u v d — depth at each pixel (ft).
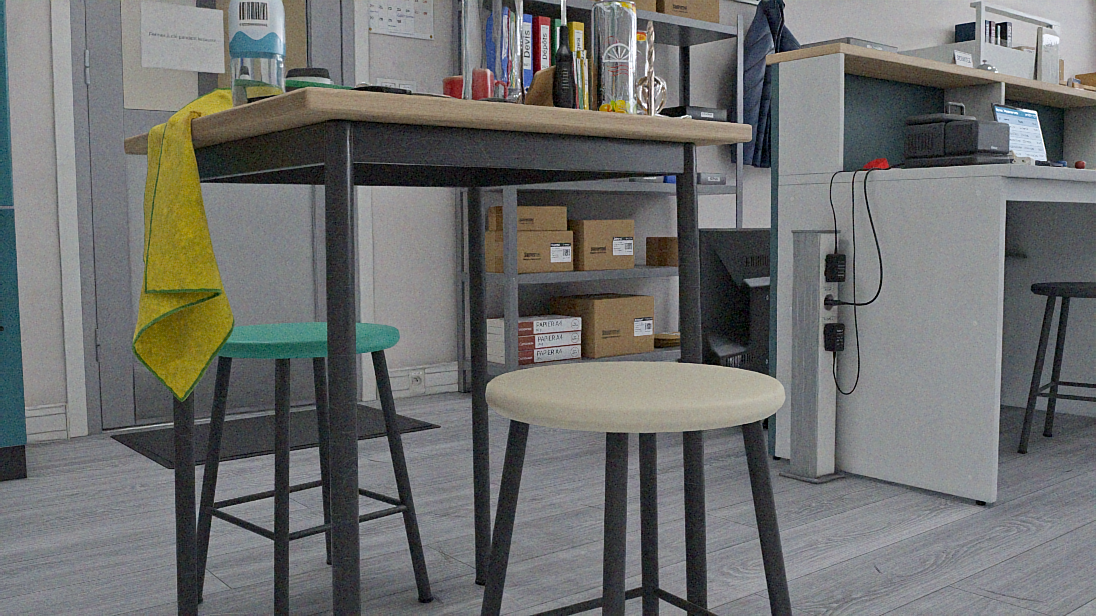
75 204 9.558
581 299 12.424
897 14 17.844
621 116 3.661
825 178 7.956
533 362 11.828
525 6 11.570
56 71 9.373
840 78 7.796
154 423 10.279
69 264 9.559
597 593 5.471
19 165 9.263
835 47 7.803
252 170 3.699
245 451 8.947
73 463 8.576
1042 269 10.395
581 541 6.386
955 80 9.261
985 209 6.911
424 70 11.906
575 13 11.973
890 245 7.526
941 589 5.456
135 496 7.505
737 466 8.345
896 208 7.467
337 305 3.168
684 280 4.160
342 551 3.212
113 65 9.739
